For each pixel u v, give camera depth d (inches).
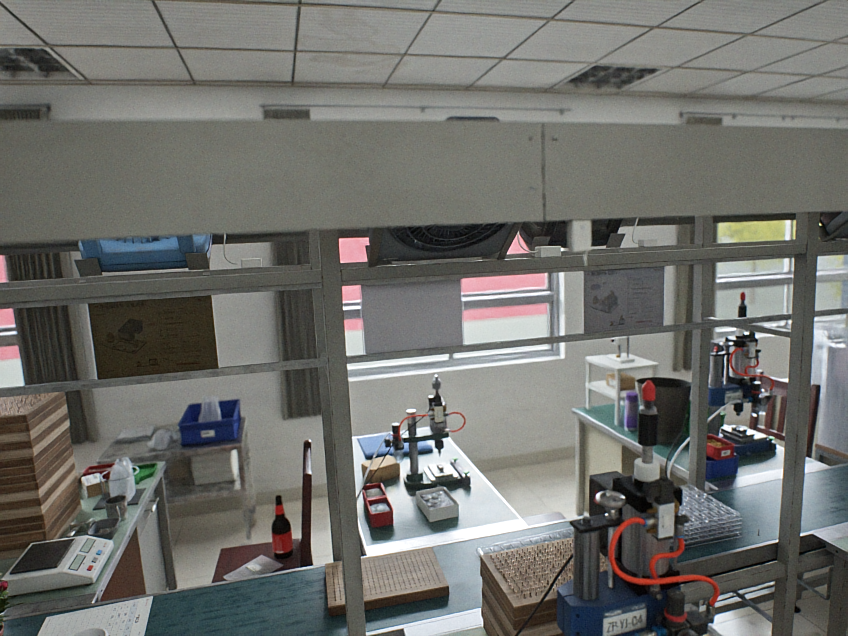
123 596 96.13
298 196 31.16
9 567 74.50
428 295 64.19
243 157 30.17
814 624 97.40
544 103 160.80
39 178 27.80
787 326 199.74
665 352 182.35
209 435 122.19
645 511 42.95
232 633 60.25
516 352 173.95
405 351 63.85
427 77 140.74
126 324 56.14
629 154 36.06
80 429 137.93
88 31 99.74
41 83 127.84
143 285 47.65
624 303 70.57
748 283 191.82
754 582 70.47
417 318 64.21
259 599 66.08
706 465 91.97
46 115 127.01
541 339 68.05
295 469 155.89
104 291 46.92
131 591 96.37
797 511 70.37
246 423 139.89
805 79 154.83
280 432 153.50
